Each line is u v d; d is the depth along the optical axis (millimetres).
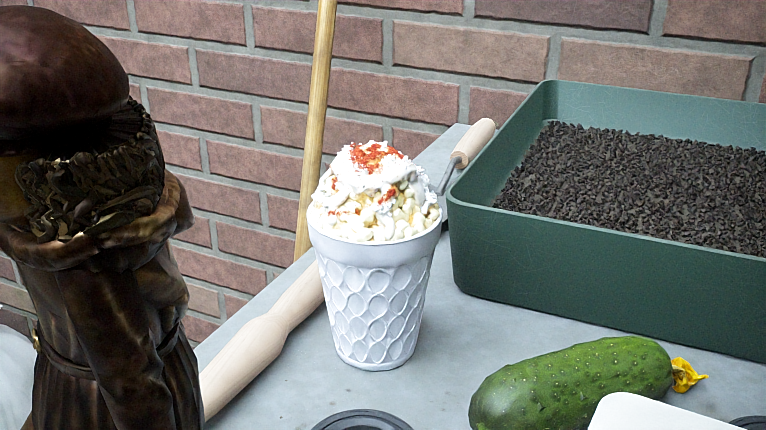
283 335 508
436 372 502
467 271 570
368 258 444
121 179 180
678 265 494
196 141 1225
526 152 749
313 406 472
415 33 973
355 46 1020
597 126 811
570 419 423
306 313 540
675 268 496
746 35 803
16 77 159
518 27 909
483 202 641
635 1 838
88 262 186
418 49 980
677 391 480
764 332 493
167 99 1215
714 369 504
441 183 748
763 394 481
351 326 482
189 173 1263
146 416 210
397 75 1010
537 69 921
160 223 196
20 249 185
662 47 846
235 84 1140
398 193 445
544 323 552
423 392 484
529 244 534
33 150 174
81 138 180
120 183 181
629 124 799
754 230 593
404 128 1040
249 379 475
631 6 842
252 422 459
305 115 1106
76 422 232
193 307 1405
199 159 1239
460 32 945
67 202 175
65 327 213
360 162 448
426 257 465
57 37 167
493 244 547
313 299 548
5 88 158
